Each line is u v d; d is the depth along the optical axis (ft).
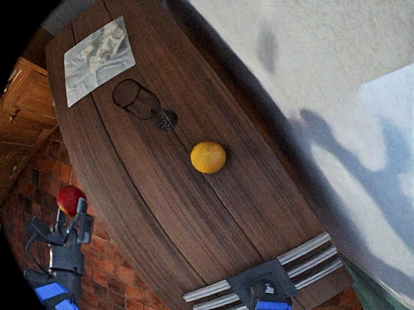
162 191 1.690
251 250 1.672
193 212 1.684
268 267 1.580
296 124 1.656
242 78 2.186
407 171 0.705
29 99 2.614
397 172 0.779
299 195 1.687
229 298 1.589
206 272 1.665
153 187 1.692
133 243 1.674
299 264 1.641
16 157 3.454
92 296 4.200
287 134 2.059
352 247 2.200
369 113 0.756
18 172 3.935
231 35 1.547
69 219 4.283
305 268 1.598
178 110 1.714
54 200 4.318
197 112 1.712
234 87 2.858
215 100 1.716
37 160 4.343
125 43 1.741
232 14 1.221
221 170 1.696
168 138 1.706
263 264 1.582
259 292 1.367
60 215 1.155
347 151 1.139
